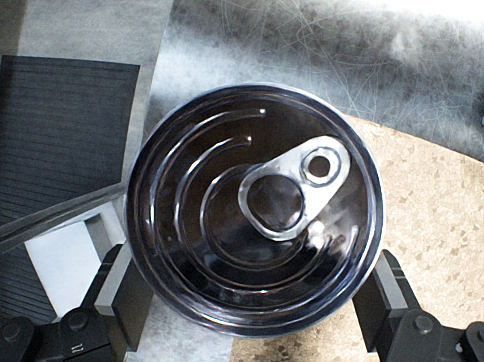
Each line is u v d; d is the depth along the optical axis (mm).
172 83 135
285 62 139
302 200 92
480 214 166
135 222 88
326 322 169
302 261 95
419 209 160
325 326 169
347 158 87
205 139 85
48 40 839
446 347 77
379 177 87
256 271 94
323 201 89
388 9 138
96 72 892
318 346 172
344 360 176
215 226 90
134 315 87
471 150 160
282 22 134
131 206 85
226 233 91
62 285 789
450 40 144
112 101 923
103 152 958
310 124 86
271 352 169
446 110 153
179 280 92
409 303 90
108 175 976
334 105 146
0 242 385
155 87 135
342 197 92
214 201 89
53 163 938
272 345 168
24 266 1001
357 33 139
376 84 146
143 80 926
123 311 79
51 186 956
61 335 63
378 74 145
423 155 154
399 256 165
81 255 778
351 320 170
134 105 941
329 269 96
